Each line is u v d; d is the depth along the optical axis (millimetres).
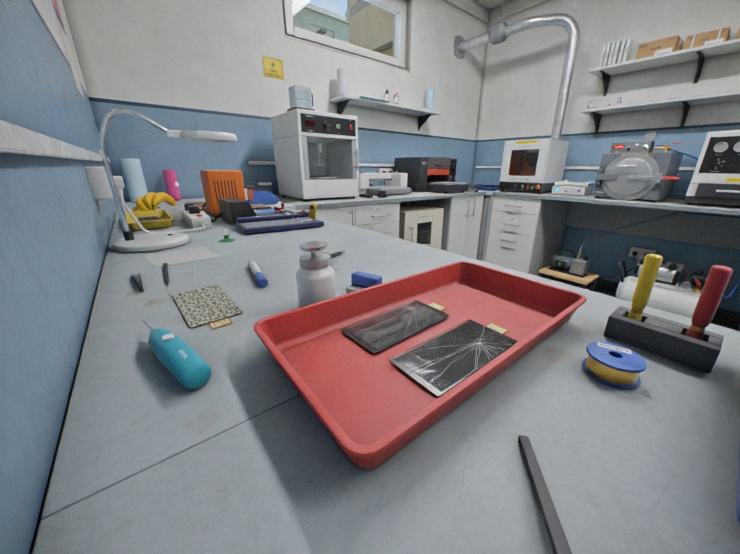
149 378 305
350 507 192
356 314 422
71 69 1055
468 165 3657
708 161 1827
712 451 233
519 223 2722
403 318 420
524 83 3076
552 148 2552
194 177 1918
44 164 405
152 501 193
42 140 346
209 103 1867
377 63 2528
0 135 228
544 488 195
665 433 249
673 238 2416
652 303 2188
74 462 218
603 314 452
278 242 854
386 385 295
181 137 788
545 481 209
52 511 187
